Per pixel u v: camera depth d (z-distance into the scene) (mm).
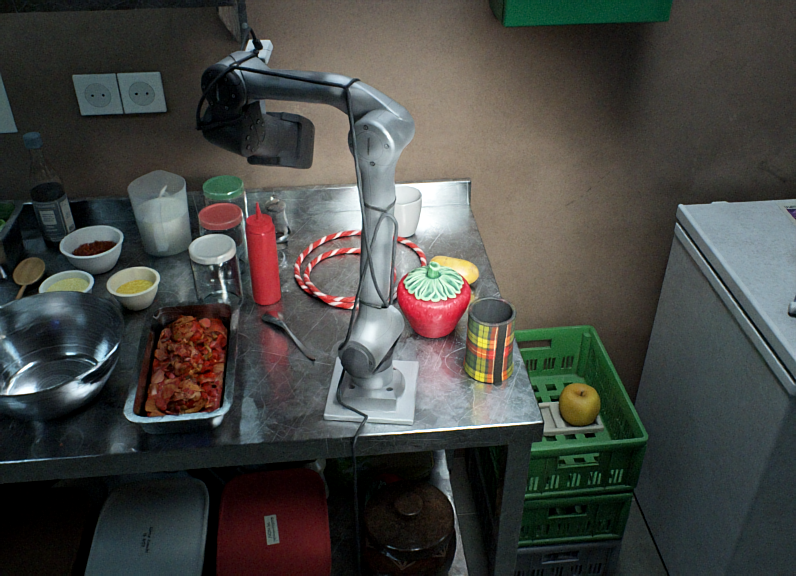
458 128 1757
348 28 1606
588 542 1926
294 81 1048
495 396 1324
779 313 1521
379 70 1663
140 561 1665
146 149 1711
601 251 1987
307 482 1833
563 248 1970
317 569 1649
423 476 2043
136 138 1695
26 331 1382
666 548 2039
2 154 1685
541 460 1740
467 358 1353
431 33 1629
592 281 2039
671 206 1931
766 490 1581
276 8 1570
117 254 1599
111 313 1358
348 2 1577
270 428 1265
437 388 1339
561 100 1743
